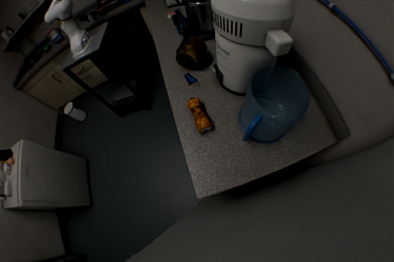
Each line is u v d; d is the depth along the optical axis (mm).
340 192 161
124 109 1551
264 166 434
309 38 385
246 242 162
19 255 549
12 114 1038
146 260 179
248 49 324
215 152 475
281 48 259
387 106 181
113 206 1359
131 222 1280
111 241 1236
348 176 199
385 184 82
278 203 283
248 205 387
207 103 536
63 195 1060
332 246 72
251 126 329
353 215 89
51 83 1395
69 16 630
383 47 133
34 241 833
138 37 1864
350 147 357
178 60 559
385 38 114
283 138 450
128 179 1428
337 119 385
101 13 1034
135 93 1330
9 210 708
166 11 819
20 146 779
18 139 1088
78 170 1365
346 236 70
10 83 1006
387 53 129
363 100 265
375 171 130
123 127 1638
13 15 644
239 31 283
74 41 771
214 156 471
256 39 286
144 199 1338
